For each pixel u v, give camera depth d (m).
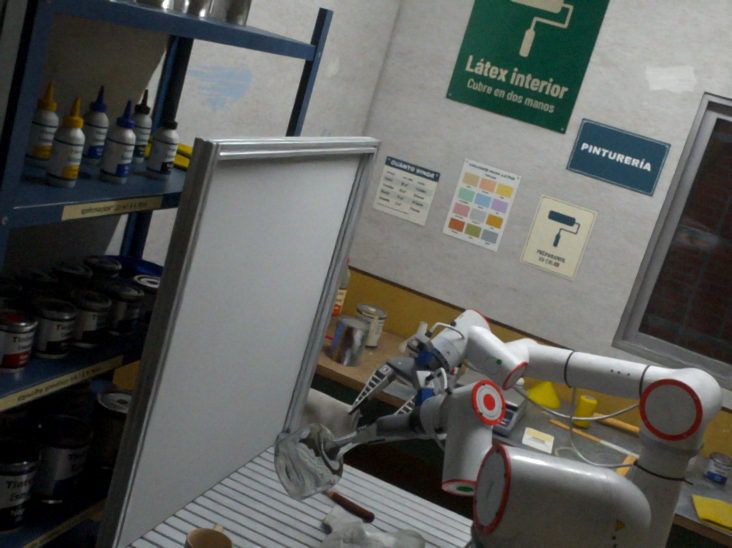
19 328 1.493
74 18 1.831
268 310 2.131
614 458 2.959
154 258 2.426
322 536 2.116
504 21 3.276
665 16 3.096
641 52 3.135
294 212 2.073
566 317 3.329
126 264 2.173
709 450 3.214
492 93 3.321
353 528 2.036
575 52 3.206
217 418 2.074
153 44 2.099
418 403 1.780
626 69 3.158
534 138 3.292
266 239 1.983
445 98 3.385
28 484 1.648
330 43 2.965
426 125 3.422
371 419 3.023
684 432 1.770
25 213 1.337
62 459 1.756
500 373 2.036
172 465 1.939
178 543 1.940
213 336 1.906
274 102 2.748
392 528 2.240
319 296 2.420
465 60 3.340
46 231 1.979
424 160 3.440
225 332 1.954
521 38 3.263
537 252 3.334
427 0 3.365
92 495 1.843
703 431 1.802
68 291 1.814
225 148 1.612
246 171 1.786
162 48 2.136
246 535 2.032
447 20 3.349
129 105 1.608
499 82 3.308
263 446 2.421
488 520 1.214
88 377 1.642
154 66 2.132
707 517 2.672
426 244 3.477
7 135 1.254
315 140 1.987
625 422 3.301
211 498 2.140
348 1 2.980
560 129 3.254
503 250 3.379
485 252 3.403
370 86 3.413
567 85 3.228
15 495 1.632
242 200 1.813
